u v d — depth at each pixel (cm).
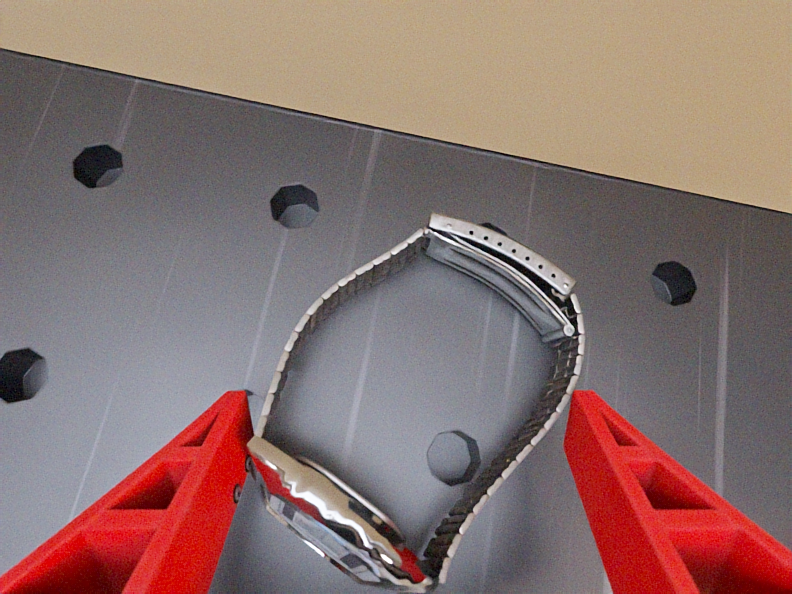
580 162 13.9
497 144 13.8
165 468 8.7
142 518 7.5
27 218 12.7
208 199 13.2
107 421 11.7
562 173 14.2
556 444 12.4
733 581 7.6
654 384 12.9
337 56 11.7
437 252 12.5
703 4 8.9
